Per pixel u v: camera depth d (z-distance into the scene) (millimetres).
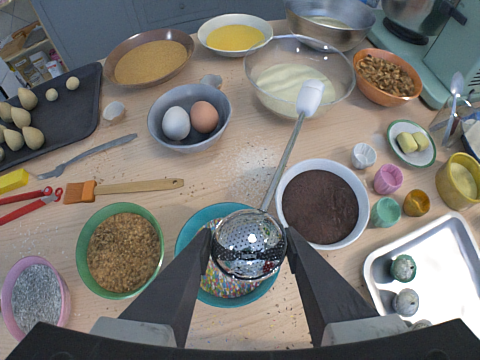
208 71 487
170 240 331
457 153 329
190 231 293
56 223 344
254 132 410
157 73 450
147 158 394
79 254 273
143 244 291
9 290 251
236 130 413
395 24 483
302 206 305
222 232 136
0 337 252
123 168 387
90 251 285
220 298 262
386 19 532
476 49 310
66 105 466
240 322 280
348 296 85
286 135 405
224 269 135
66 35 1160
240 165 382
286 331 272
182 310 87
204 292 264
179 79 479
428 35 445
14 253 319
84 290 297
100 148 396
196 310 288
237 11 1387
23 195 344
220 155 391
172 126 350
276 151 391
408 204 314
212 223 305
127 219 304
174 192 364
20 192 372
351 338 61
